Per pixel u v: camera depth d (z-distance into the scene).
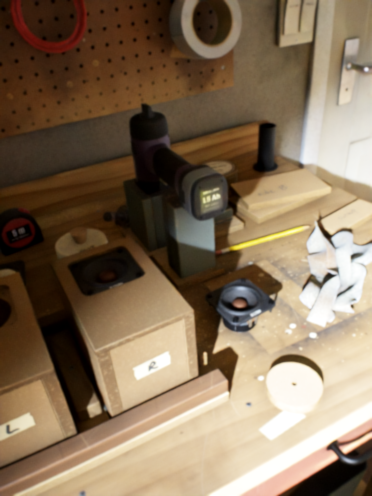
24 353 0.391
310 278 0.621
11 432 0.390
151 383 0.446
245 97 0.953
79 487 0.416
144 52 0.781
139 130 0.615
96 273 0.495
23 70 0.708
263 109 0.990
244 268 0.668
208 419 0.464
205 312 0.596
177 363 0.450
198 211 0.532
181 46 0.759
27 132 0.760
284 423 0.454
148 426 0.440
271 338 0.549
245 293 0.569
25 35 0.660
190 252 0.621
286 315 0.580
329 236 0.719
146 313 0.420
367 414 0.479
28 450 0.413
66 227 0.807
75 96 0.765
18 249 0.749
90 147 0.851
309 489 1.065
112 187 0.882
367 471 1.276
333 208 0.790
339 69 1.033
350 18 0.974
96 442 0.418
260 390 0.489
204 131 0.949
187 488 0.408
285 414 0.463
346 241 0.652
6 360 0.385
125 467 0.429
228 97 0.934
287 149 1.083
